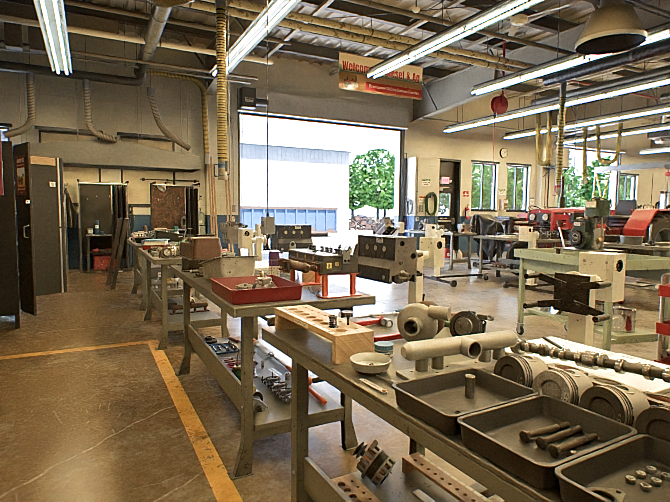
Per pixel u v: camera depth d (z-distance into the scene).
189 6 6.606
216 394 3.254
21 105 9.561
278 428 2.318
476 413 0.884
